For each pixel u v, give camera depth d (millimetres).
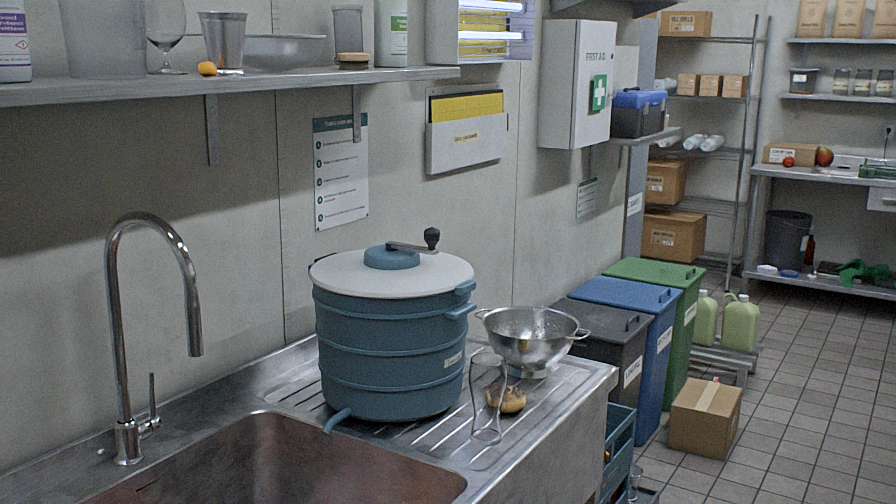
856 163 5349
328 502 1696
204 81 1317
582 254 3569
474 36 2355
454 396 1742
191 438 1611
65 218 1402
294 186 1893
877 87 5085
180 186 1606
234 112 1699
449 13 2206
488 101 2609
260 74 1496
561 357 1910
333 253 1856
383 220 2224
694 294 3742
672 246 5741
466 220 2624
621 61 3628
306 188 1930
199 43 1594
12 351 1355
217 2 1617
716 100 5766
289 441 1727
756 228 5809
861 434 3575
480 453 1578
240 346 1818
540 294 3234
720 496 3071
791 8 5384
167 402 1633
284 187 1861
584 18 3201
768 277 5283
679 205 6072
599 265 3780
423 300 1599
